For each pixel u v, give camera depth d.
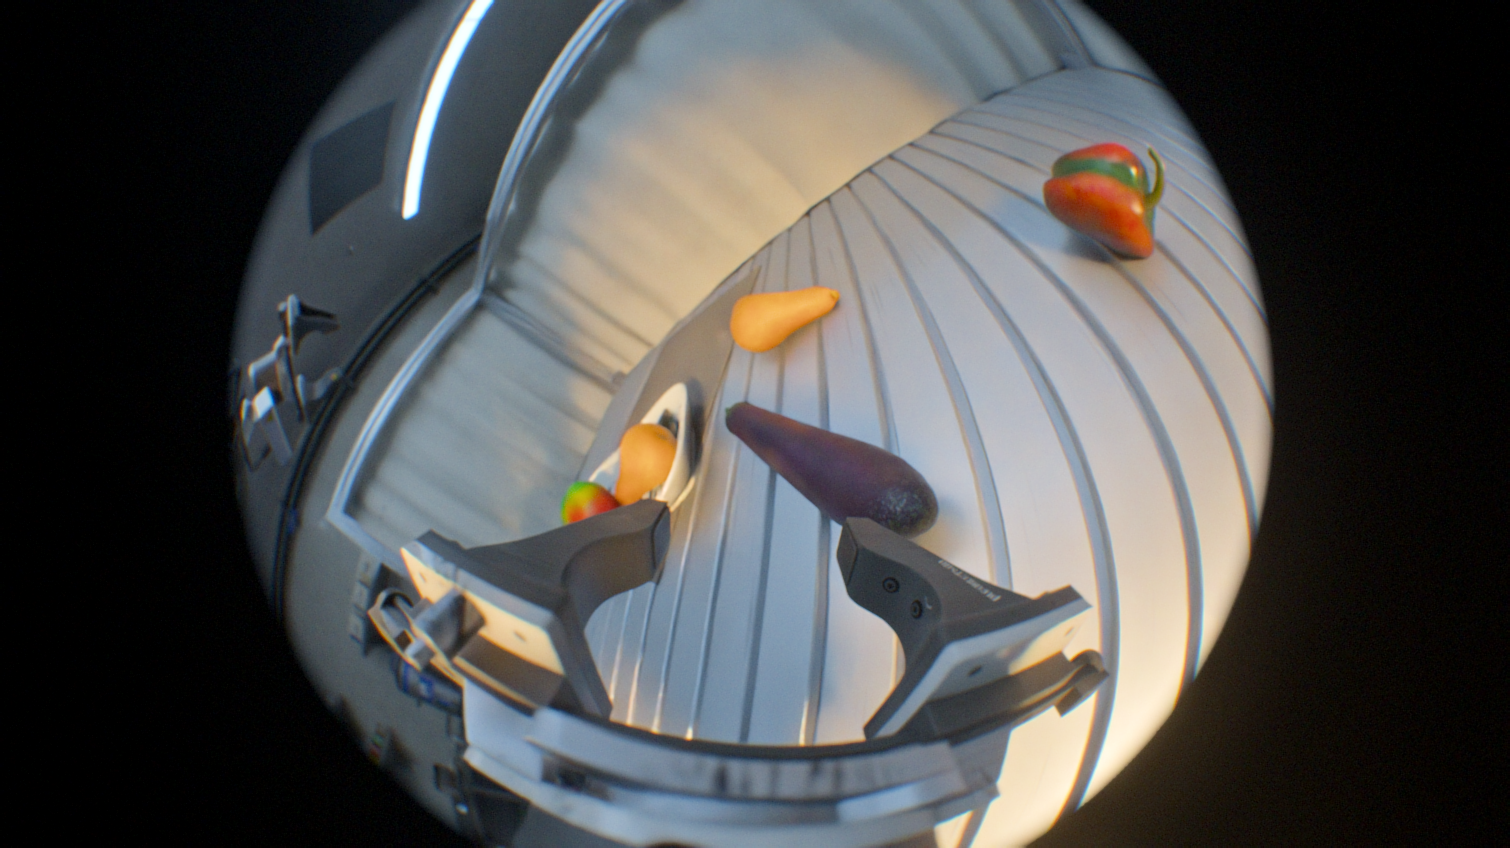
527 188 0.544
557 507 0.777
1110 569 0.062
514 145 0.410
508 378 0.792
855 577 0.088
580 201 0.586
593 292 0.787
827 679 0.130
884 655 0.120
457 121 0.805
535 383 0.872
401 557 0.373
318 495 0.530
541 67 1.007
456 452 0.611
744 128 0.464
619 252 0.694
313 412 0.115
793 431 0.209
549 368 0.909
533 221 0.627
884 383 0.238
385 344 1.180
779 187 0.561
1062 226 0.142
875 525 0.101
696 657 0.201
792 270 0.462
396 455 0.470
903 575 0.075
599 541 0.076
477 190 1.619
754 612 0.195
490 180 1.690
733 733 0.137
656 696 0.199
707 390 0.442
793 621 0.170
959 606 0.054
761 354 0.389
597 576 0.076
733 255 0.689
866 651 0.128
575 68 0.312
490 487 0.646
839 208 0.469
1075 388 0.111
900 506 0.116
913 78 0.318
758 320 0.324
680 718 0.169
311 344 0.517
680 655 0.213
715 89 0.395
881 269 0.295
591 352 0.974
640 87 0.387
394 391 0.477
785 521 0.223
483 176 1.552
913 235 0.282
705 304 0.742
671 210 0.615
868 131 0.428
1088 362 0.107
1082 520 0.083
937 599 0.059
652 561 0.092
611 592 0.081
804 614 0.168
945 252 0.235
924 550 0.082
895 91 0.345
